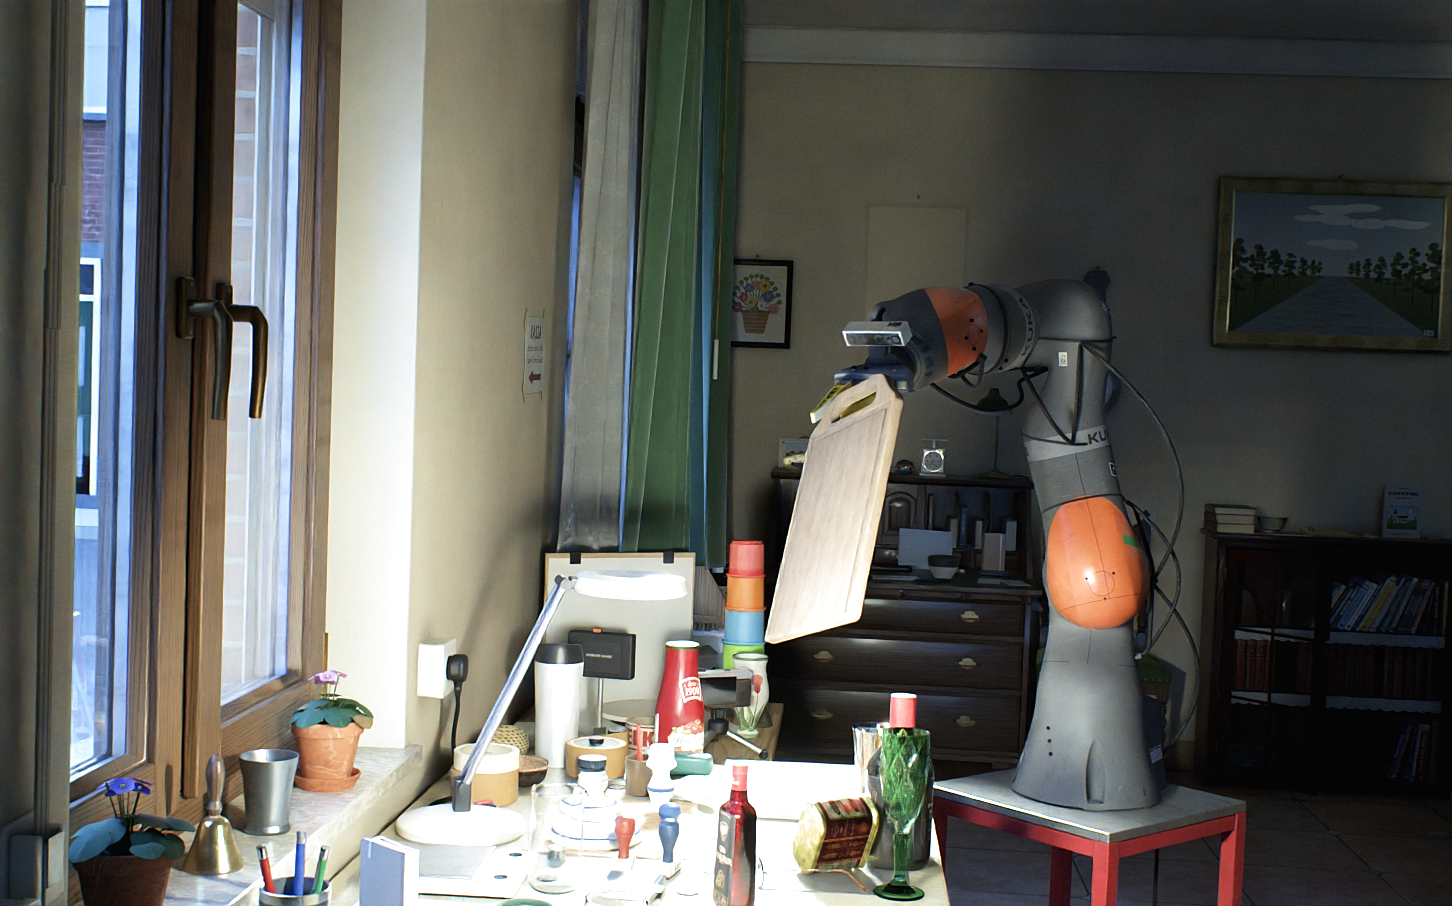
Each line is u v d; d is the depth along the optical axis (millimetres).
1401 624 6142
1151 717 2844
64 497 1388
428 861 2111
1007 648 5955
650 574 2433
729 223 4781
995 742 5973
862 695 6000
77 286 1396
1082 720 2725
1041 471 2757
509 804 2511
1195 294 6321
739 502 6481
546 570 3388
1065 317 2709
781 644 6013
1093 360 2714
